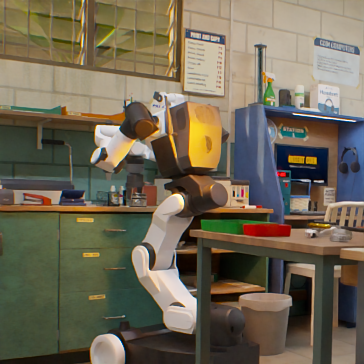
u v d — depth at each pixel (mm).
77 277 3100
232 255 4080
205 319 1793
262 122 3951
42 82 3519
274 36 4390
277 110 4080
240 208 3648
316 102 4452
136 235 3264
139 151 3235
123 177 3822
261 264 3798
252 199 4054
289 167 4385
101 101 3719
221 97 4176
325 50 4647
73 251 3082
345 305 4273
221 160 4202
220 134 3001
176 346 2879
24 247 2948
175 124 2896
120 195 3705
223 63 4145
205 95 4108
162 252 3078
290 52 4474
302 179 4257
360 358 1246
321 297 1332
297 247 1380
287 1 4435
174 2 3998
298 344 3736
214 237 1687
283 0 4415
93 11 3679
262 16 4325
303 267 3849
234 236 1601
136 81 3835
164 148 2913
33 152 3514
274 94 4112
